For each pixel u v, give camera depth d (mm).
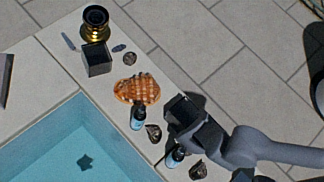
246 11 2090
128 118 1095
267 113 1823
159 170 1051
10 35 1696
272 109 1840
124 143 1143
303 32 2120
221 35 1975
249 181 1075
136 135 1078
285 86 1921
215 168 1088
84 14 1119
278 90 1900
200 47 1909
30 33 1724
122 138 1125
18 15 1751
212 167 1087
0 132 995
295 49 2049
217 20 2014
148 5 1952
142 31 1872
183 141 948
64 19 1195
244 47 1976
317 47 2093
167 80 1182
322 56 2071
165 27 1914
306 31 2129
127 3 1929
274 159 673
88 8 1131
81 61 1143
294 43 2067
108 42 1194
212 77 1843
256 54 1973
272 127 1795
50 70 1107
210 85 1820
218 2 2075
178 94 1168
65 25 1186
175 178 1048
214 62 1888
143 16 1913
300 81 1957
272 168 1700
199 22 1980
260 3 2143
